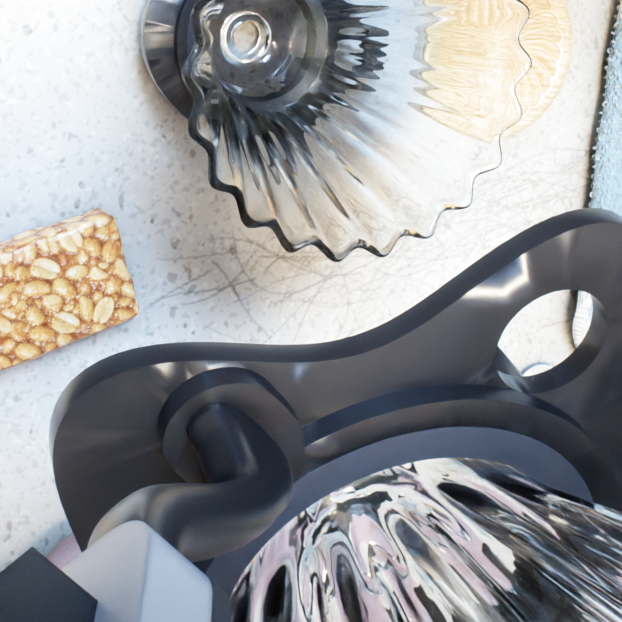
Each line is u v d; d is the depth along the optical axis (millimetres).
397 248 488
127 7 420
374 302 488
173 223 443
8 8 402
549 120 509
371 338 131
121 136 428
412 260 492
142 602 59
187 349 125
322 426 131
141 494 82
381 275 487
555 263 132
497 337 134
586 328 527
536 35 487
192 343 127
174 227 444
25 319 410
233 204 452
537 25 487
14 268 404
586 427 145
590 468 144
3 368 411
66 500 127
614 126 504
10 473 435
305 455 130
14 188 415
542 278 132
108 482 128
